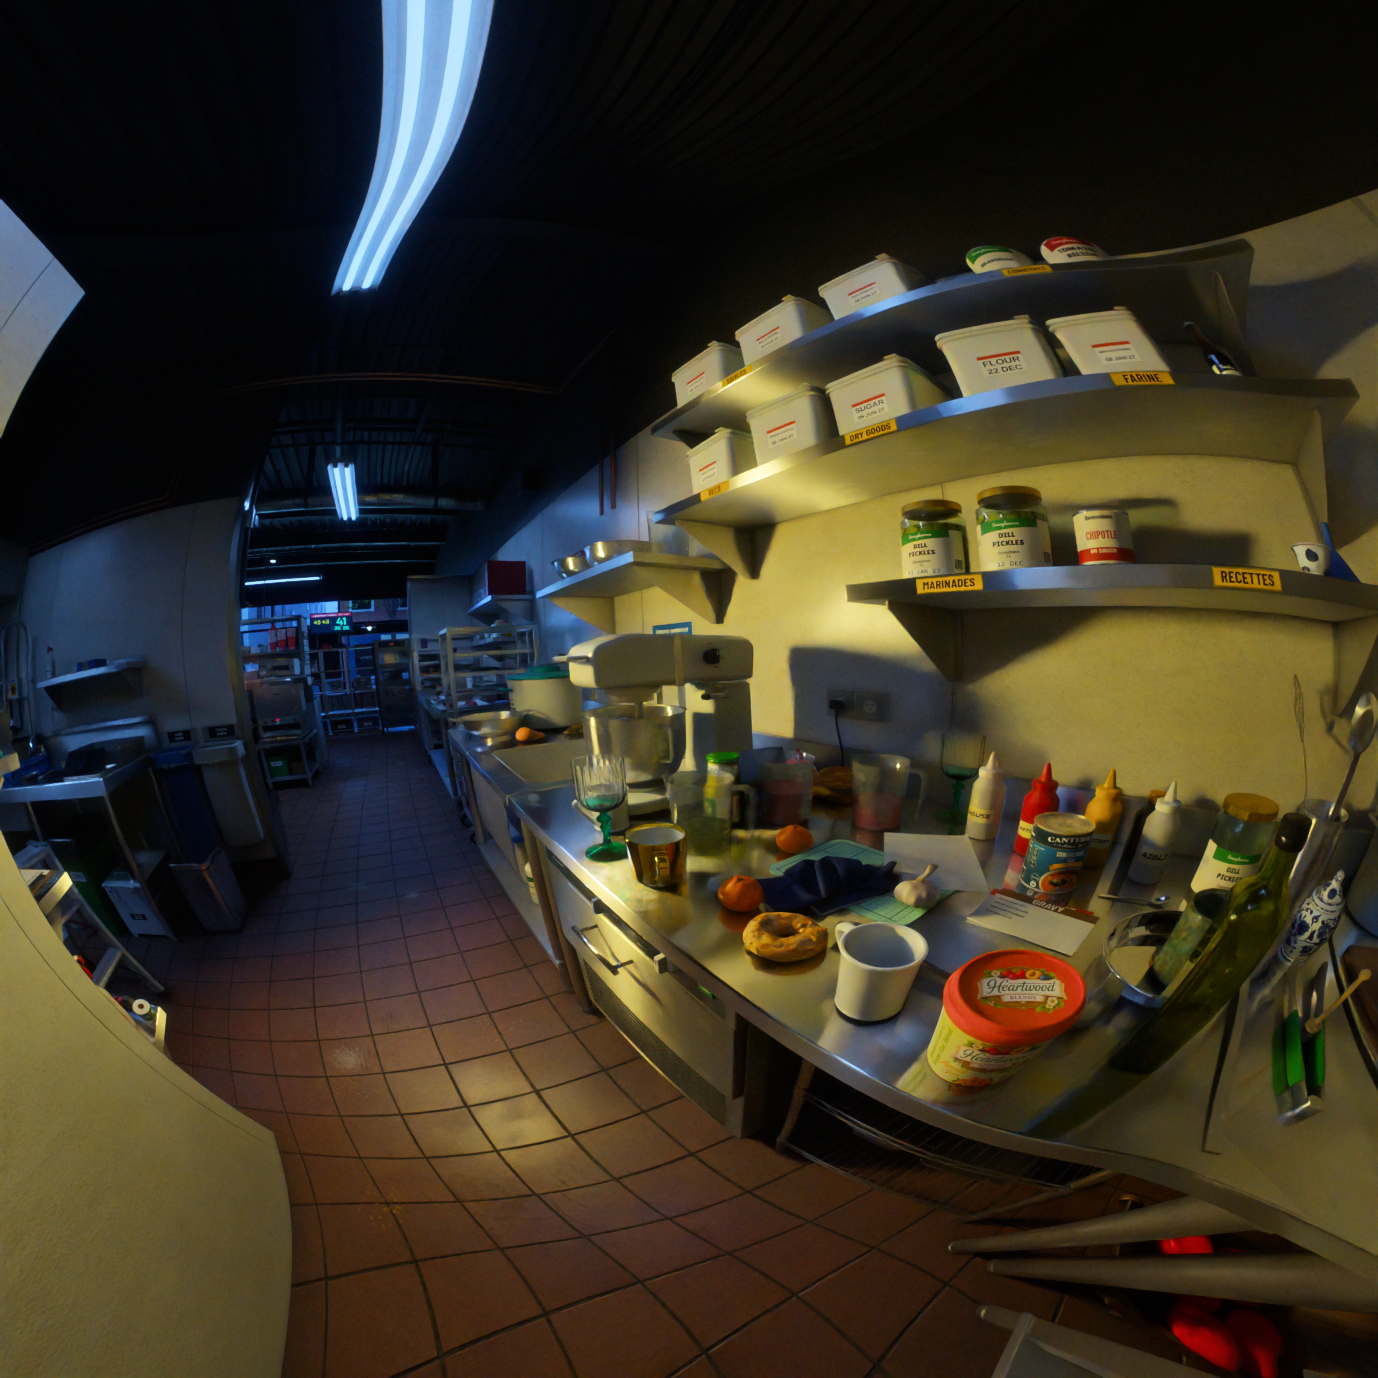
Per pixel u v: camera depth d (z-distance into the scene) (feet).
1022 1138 0.395
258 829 5.309
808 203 1.924
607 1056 3.164
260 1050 1.906
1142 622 1.833
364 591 27.280
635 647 3.007
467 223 1.994
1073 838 1.571
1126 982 0.822
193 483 4.047
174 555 4.240
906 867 2.072
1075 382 1.109
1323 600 0.528
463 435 10.841
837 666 3.629
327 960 4.010
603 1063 3.062
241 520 4.919
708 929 1.675
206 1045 1.400
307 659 12.549
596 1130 2.160
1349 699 0.599
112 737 3.743
